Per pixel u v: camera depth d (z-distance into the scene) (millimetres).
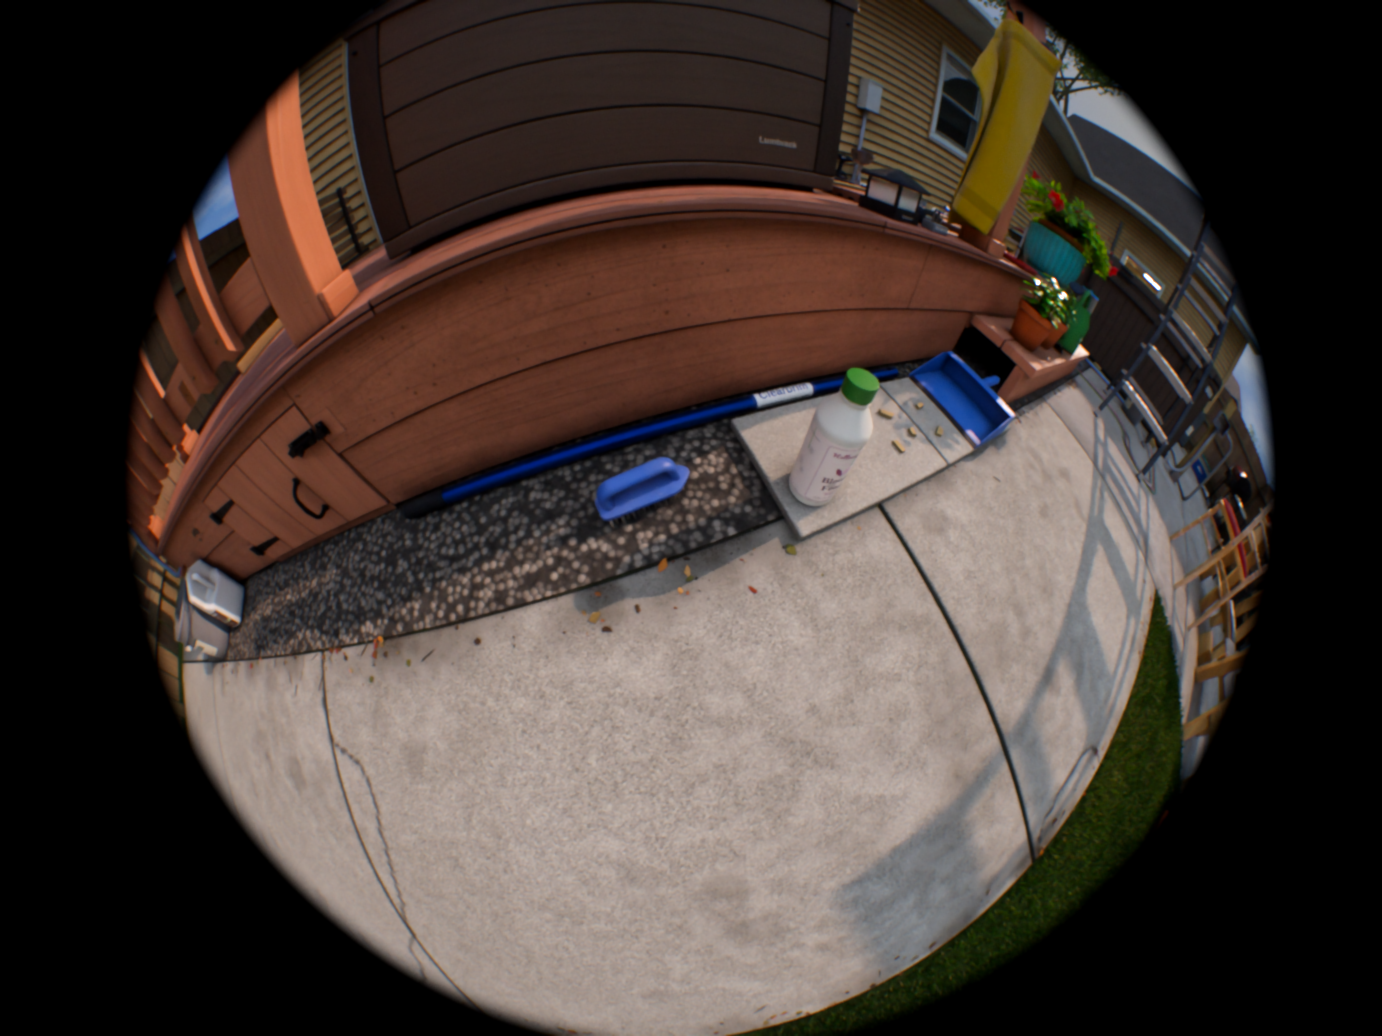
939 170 1820
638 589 467
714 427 654
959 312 710
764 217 364
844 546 510
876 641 418
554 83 215
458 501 542
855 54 819
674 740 345
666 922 158
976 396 711
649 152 381
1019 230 2414
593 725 350
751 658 413
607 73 228
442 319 320
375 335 274
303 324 183
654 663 407
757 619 445
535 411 520
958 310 692
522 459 602
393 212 256
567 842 237
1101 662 292
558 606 445
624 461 602
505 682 370
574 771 308
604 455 610
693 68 252
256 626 253
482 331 365
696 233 376
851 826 253
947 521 535
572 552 498
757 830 265
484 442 518
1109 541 475
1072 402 886
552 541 507
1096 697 247
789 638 428
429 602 424
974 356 937
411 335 309
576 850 231
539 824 248
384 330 278
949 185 1977
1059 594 419
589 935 122
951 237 503
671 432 645
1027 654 363
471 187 307
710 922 160
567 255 338
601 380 530
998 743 280
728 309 502
